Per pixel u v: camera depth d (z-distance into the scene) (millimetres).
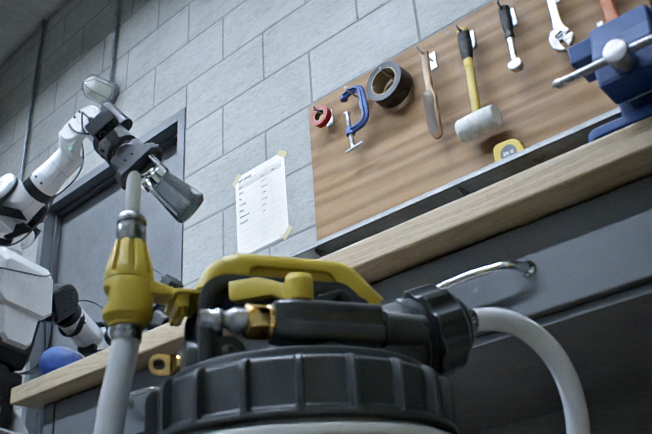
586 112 1679
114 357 667
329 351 616
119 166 1754
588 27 1739
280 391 588
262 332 639
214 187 2561
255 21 2695
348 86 2233
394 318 678
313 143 2261
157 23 3185
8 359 1996
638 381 1254
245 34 2712
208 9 2938
